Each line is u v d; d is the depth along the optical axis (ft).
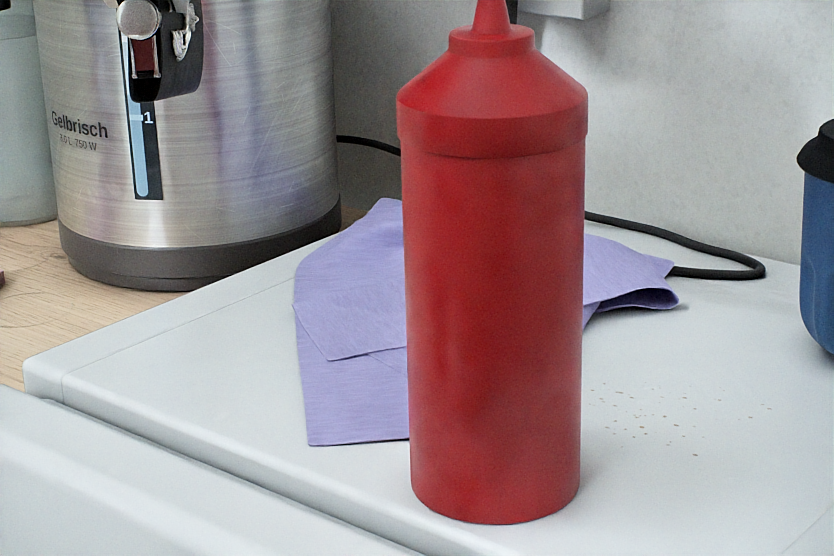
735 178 3.227
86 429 2.450
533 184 1.925
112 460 2.345
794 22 3.029
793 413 2.411
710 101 3.210
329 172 3.477
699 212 3.312
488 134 1.887
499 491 2.080
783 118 3.110
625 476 2.228
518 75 1.916
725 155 3.226
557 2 3.254
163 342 2.751
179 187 3.234
